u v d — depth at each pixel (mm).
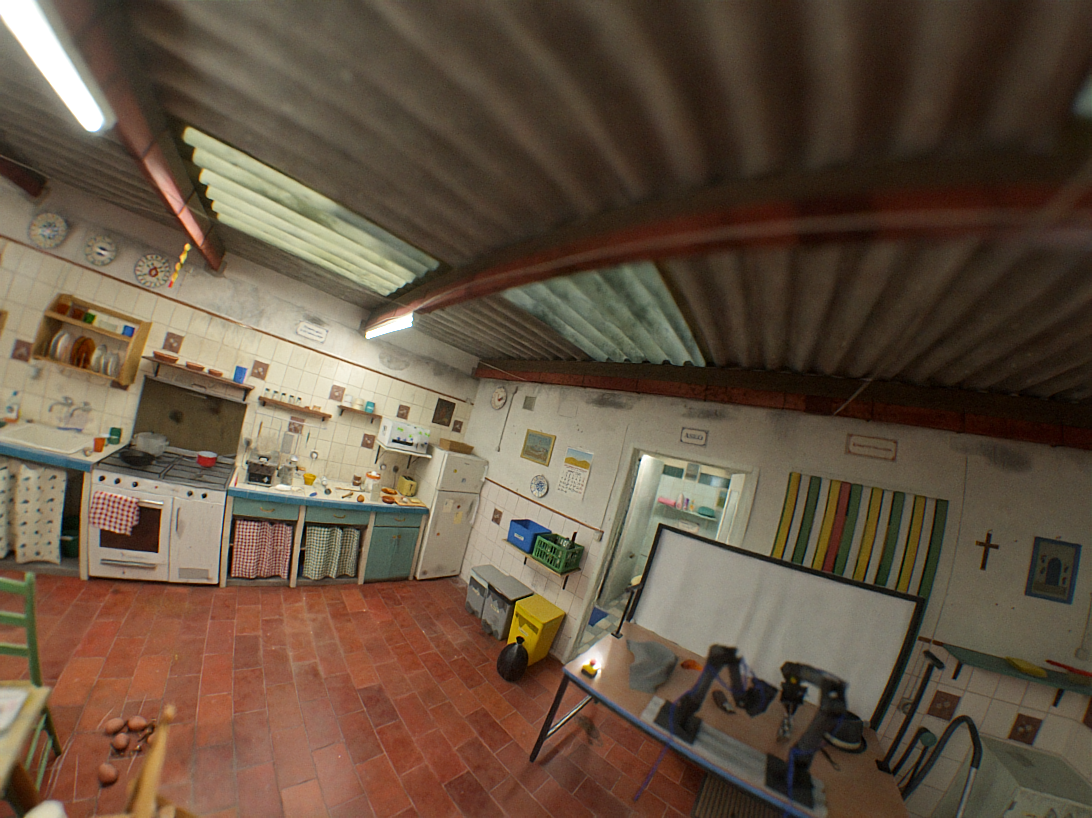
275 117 578
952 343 655
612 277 1247
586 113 517
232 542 1549
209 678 810
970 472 762
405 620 2056
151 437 1258
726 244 567
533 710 1463
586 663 1163
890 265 550
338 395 2557
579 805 832
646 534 3808
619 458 2291
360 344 2659
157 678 632
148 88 323
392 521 2525
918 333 729
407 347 3043
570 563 2265
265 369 2028
